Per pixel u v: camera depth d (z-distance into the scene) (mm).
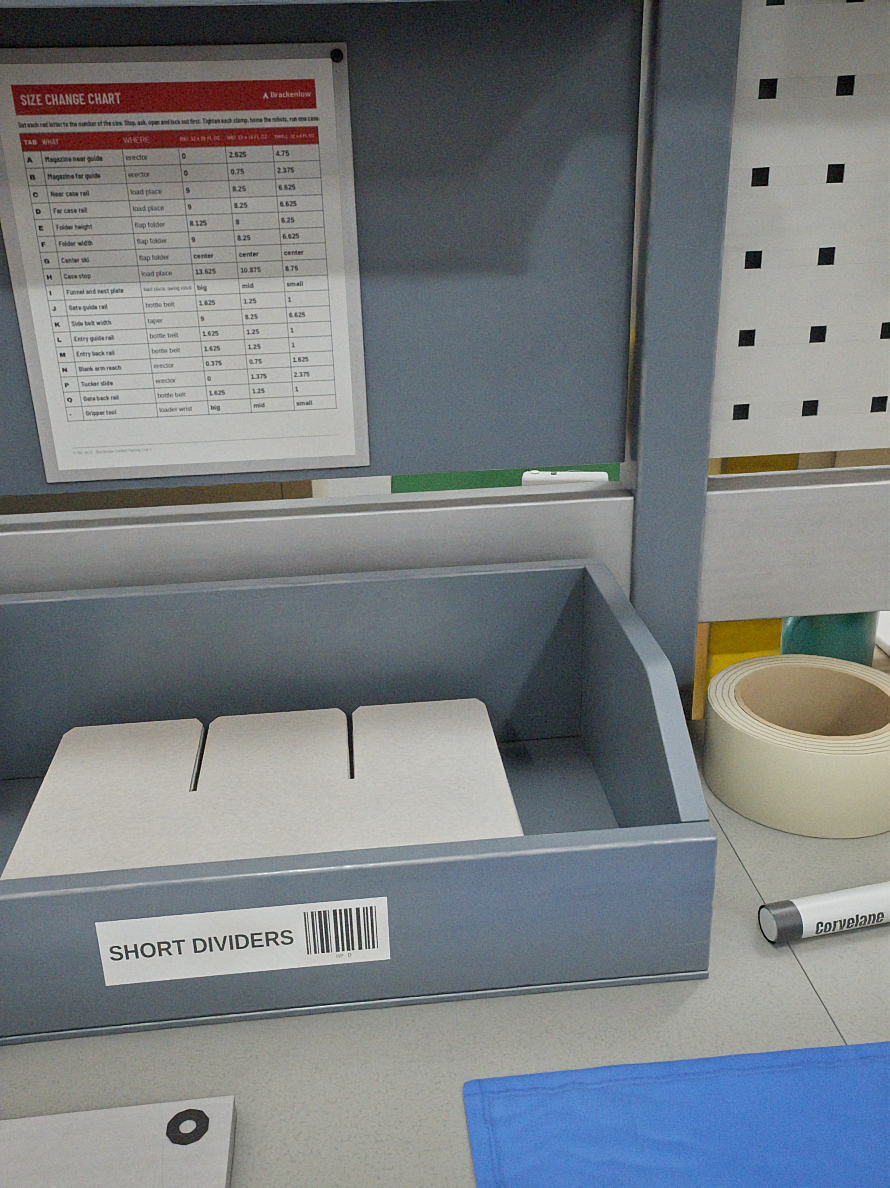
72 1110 407
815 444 618
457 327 574
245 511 600
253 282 553
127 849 477
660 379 577
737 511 613
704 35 517
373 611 592
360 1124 397
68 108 517
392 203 549
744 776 556
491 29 524
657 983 457
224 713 606
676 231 549
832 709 614
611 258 569
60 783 528
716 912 497
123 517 596
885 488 617
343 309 562
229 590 579
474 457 602
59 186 529
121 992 432
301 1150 388
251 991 438
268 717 581
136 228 539
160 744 559
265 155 532
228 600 581
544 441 602
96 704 597
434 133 538
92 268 544
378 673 606
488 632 603
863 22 538
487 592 594
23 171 525
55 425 571
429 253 559
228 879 418
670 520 607
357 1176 378
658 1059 420
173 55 513
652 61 525
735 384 600
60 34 508
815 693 615
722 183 543
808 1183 370
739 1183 371
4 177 525
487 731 561
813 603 640
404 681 609
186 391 570
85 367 561
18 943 419
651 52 526
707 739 586
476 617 599
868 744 535
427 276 563
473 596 594
